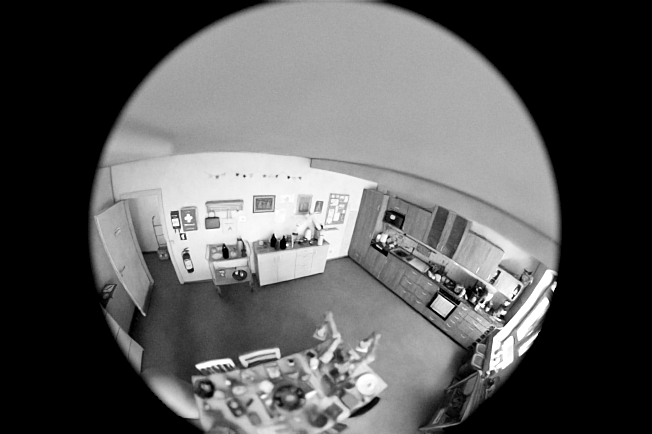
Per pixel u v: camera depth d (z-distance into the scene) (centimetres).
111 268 75.8
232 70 9.8
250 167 236.2
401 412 89.8
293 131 52.5
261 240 307.8
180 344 122.0
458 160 29.6
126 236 113.1
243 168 230.0
